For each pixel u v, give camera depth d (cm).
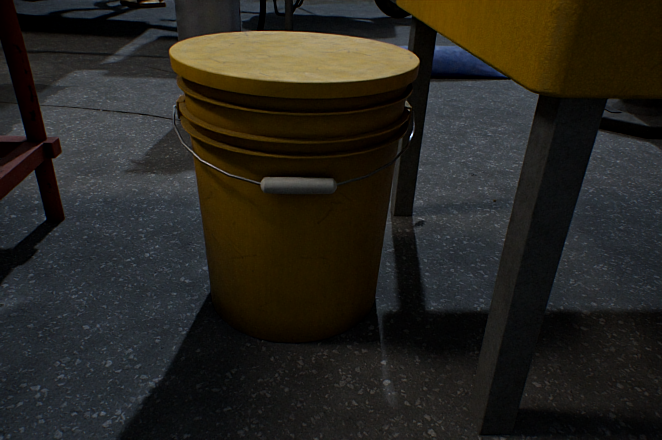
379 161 65.3
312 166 60.3
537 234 49.5
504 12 47.5
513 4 45.7
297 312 70.9
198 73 57.3
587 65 40.3
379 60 66.1
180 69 59.9
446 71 221.1
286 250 65.8
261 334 73.5
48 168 96.0
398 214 109.2
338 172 61.8
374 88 57.5
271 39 75.4
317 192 59.9
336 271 69.3
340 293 71.7
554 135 44.9
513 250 52.1
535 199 47.7
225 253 69.8
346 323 75.6
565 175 46.8
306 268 67.5
